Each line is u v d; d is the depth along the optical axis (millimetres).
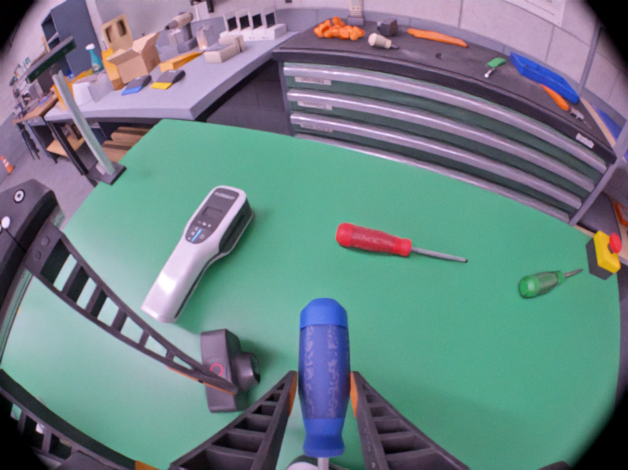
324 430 124
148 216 453
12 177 2674
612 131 472
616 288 265
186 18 933
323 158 499
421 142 704
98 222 459
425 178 455
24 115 1696
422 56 592
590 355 220
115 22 995
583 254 327
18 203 71
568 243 346
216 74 781
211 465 63
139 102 752
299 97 741
